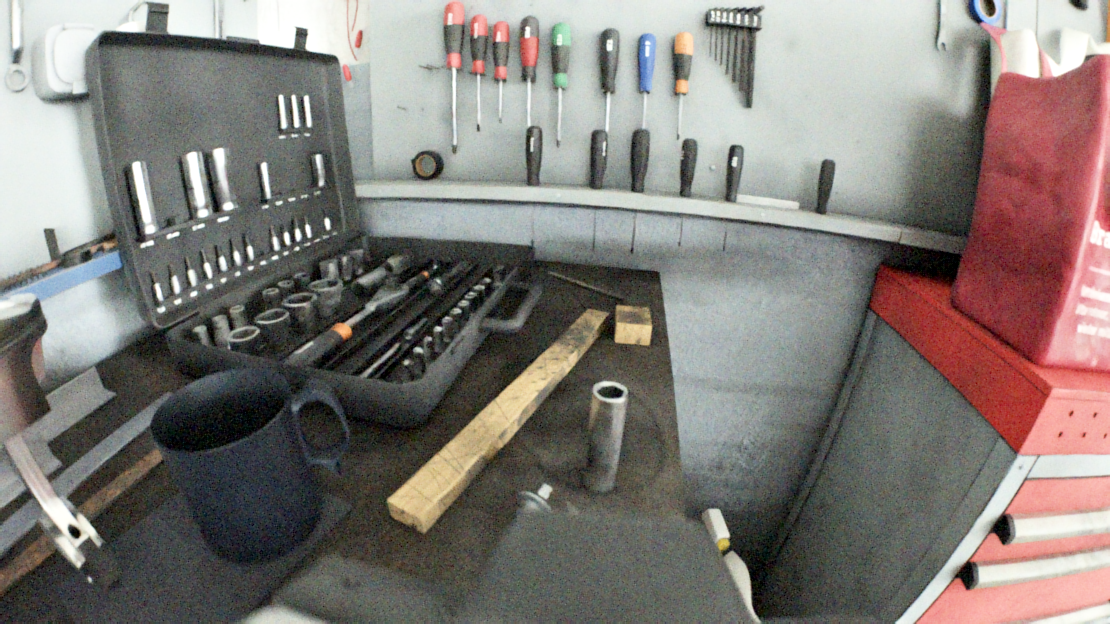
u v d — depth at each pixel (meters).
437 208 0.835
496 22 0.631
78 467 0.253
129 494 0.246
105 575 0.164
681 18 0.584
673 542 0.057
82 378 0.333
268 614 0.056
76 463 0.256
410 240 0.748
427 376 0.343
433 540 0.251
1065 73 0.258
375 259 0.773
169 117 0.396
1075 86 0.244
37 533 0.190
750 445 0.886
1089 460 0.283
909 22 0.483
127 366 0.411
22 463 0.137
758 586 0.989
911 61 0.508
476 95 0.704
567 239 0.802
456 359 0.407
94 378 0.348
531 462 0.320
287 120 0.593
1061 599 0.361
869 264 0.684
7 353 0.118
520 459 0.323
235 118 0.495
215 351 0.366
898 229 0.555
